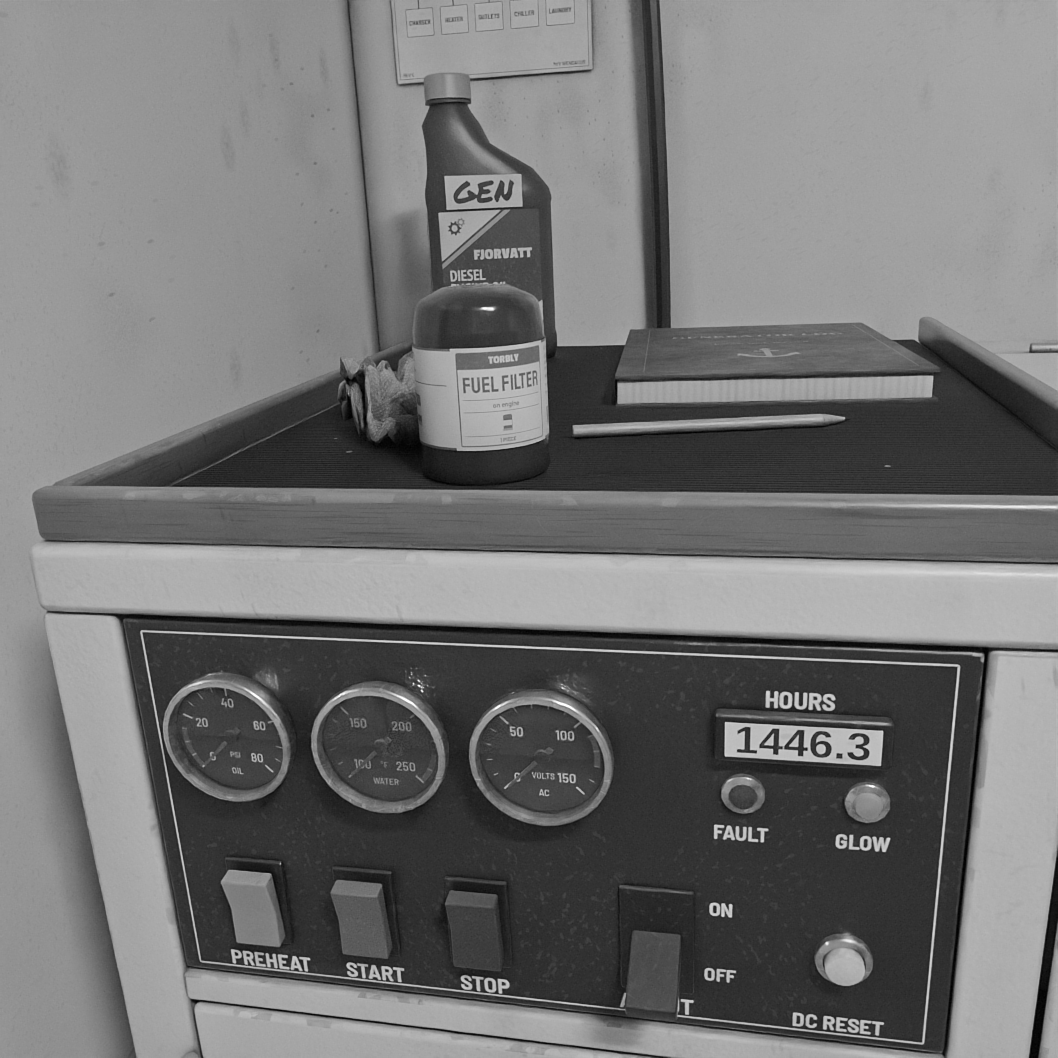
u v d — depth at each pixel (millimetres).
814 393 593
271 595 384
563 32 912
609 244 966
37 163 534
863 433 513
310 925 437
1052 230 888
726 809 379
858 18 866
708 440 513
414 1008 438
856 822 370
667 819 385
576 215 964
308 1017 453
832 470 445
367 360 593
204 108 698
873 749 353
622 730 377
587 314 991
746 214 933
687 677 365
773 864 382
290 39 828
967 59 860
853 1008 396
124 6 606
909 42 864
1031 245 895
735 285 955
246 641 398
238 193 747
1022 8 841
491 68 933
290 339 838
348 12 947
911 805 364
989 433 501
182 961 460
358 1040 448
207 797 426
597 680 373
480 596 367
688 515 346
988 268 908
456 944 415
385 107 967
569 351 870
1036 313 911
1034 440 482
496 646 376
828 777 367
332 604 380
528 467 450
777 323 958
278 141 810
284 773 400
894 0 857
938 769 357
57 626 411
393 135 974
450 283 804
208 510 383
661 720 373
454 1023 436
